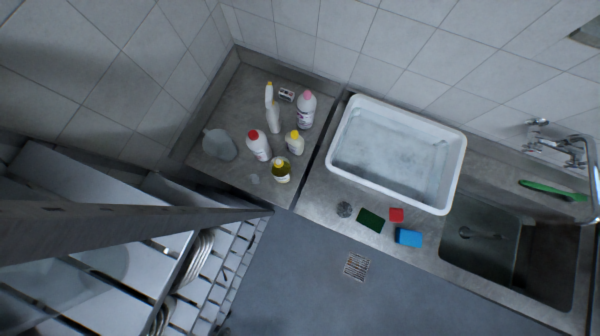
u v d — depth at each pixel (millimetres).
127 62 598
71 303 382
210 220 466
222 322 1472
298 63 986
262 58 1022
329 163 852
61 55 461
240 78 1102
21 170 437
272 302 1646
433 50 662
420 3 558
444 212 812
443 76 735
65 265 397
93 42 505
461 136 884
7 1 367
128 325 375
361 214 942
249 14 831
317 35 792
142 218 253
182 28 726
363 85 944
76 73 498
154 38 645
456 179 842
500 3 492
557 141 719
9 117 424
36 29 411
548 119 723
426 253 914
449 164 893
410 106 947
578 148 718
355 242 1753
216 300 1095
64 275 393
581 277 897
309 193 968
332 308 1640
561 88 612
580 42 499
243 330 1601
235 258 1142
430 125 900
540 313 865
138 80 650
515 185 986
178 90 821
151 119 754
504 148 921
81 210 193
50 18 423
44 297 384
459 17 551
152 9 605
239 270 1549
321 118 1054
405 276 1697
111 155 664
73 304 382
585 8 443
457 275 895
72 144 549
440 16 567
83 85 520
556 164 911
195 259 605
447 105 851
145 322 378
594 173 597
